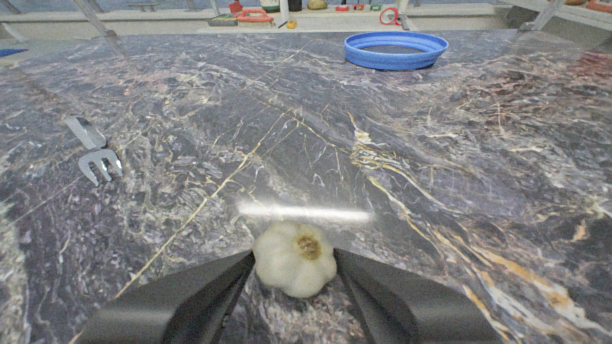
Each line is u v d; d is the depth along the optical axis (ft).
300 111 0.858
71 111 0.926
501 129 0.724
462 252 0.427
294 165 0.629
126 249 0.456
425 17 3.985
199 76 1.176
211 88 1.053
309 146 0.692
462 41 1.491
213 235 0.473
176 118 0.851
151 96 1.009
